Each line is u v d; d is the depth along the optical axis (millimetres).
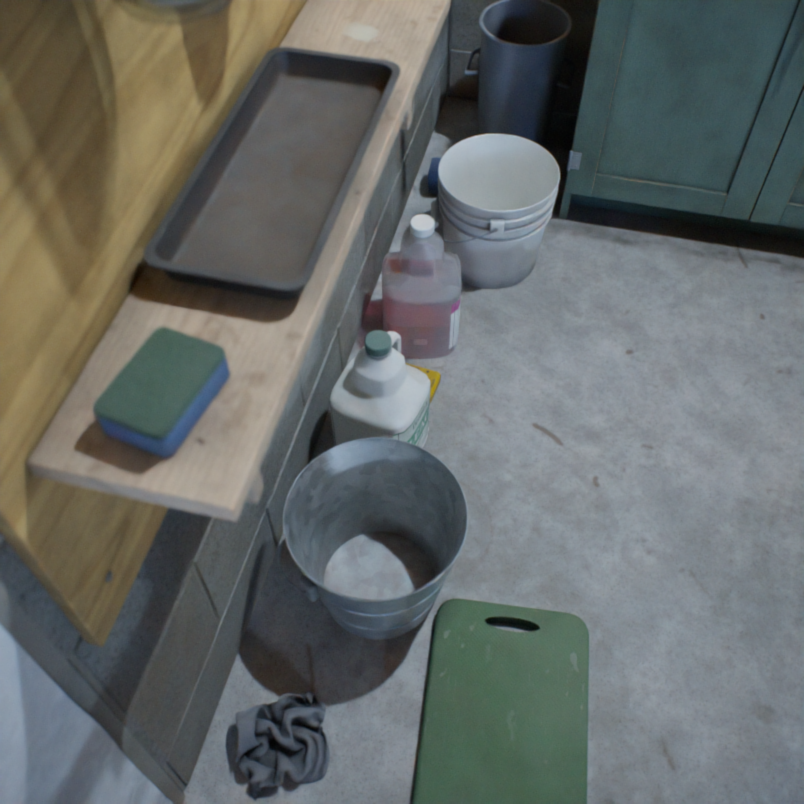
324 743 1299
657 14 1597
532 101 1994
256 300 760
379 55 991
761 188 1829
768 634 1420
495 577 1486
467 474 1612
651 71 1686
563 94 2239
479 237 1738
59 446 669
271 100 934
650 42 1641
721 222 2004
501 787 1256
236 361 719
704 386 1731
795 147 1726
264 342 731
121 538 853
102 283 723
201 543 1148
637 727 1333
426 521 1451
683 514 1557
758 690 1365
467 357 1783
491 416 1692
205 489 644
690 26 1599
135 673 1007
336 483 1406
